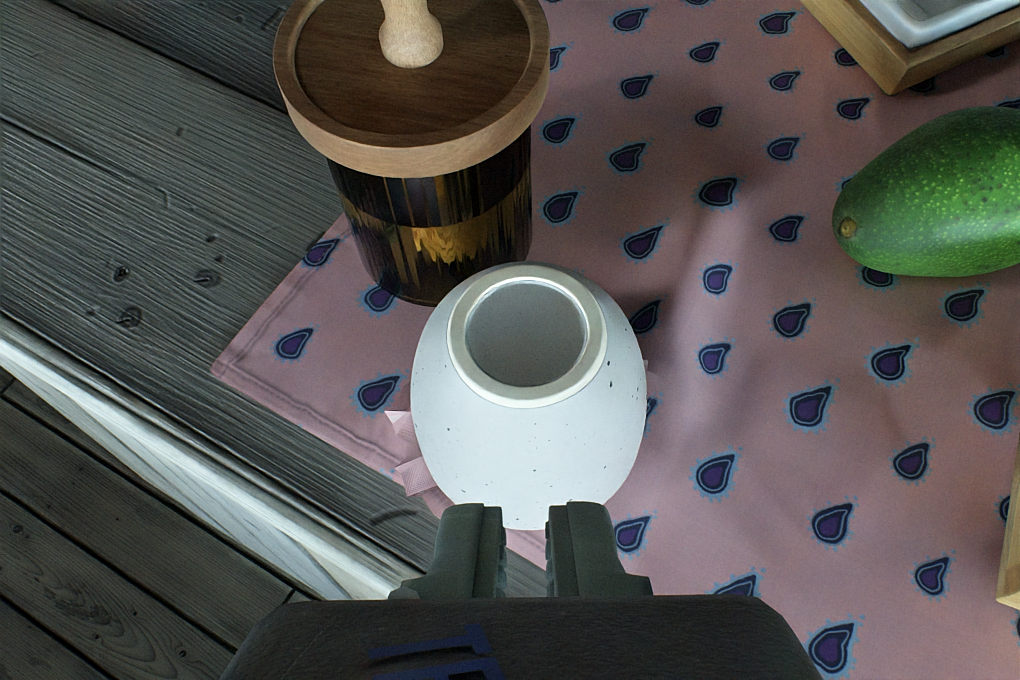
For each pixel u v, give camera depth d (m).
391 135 0.275
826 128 0.422
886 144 0.417
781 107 0.429
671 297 0.367
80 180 0.417
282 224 0.403
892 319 0.372
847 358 0.364
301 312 0.379
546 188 0.408
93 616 1.286
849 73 0.439
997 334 0.368
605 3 0.466
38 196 0.413
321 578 0.841
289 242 0.398
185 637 1.270
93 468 1.395
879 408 0.353
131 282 0.389
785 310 0.375
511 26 0.301
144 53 0.456
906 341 0.367
